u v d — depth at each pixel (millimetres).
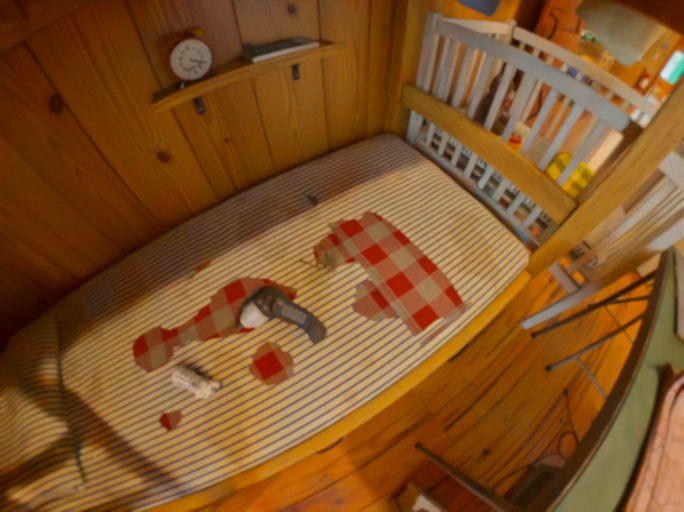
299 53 519
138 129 519
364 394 504
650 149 286
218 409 468
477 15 787
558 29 805
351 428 526
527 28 975
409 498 590
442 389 849
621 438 185
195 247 698
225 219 749
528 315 985
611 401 233
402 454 728
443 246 690
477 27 718
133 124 501
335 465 712
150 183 649
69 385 448
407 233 714
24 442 271
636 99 517
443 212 754
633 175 339
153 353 532
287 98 724
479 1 514
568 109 2189
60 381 431
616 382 254
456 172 935
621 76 2542
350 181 824
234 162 790
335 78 757
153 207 710
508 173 665
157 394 475
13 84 235
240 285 639
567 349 882
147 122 523
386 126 1030
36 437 291
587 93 396
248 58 508
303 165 896
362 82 823
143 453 388
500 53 529
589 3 262
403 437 761
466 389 842
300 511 614
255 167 857
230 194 877
